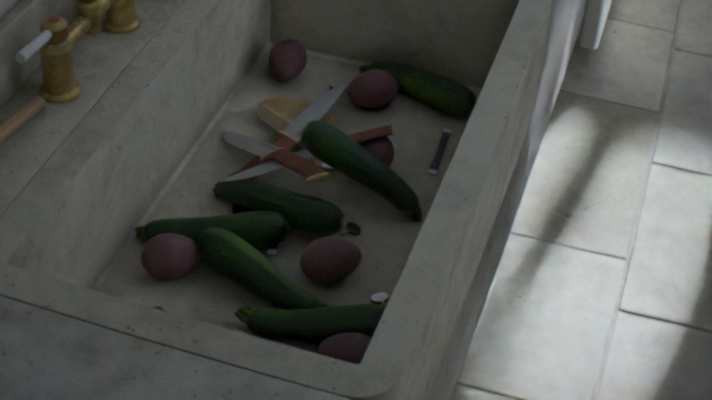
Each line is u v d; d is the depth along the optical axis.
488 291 2.451
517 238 2.831
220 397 1.246
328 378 1.270
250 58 2.059
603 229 2.859
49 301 1.348
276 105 1.937
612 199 2.948
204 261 1.692
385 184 1.750
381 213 1.782
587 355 2.536
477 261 1.731
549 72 2.663
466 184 1.530
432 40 2.018
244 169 1.833
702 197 2.958
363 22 2.045
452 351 2.089
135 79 1.694
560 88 3.318
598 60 3.433
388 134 1.813
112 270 1.672
